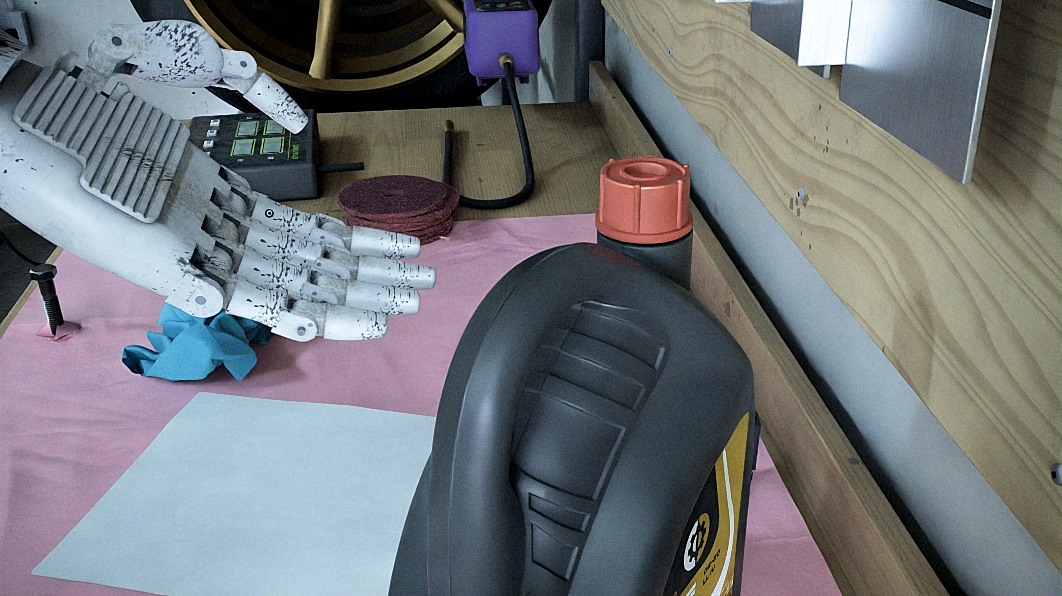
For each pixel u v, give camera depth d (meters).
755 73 0.799
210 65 0.426
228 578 0.638
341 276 0.426
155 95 3.225
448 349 0.888
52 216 0.352
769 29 0.664
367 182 1.130
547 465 0.443
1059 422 0.430
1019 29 0.441
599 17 1.563
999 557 0.525
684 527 0.461
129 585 0.634
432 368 0.860
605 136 1.390
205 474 0.734
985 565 0.540
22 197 0.349
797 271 0.796
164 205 0.374
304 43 1.765
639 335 0.468
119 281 1.014
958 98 0.432
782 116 0.744
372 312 0.400
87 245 0.358
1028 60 0.436
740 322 0.825
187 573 0.642
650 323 0.470
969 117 0.424
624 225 0.489
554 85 2.252
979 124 0.423
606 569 0.445
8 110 0.350
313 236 0.437
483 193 1.211
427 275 0.434
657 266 0.494
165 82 0.426
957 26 0.429
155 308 0.962
